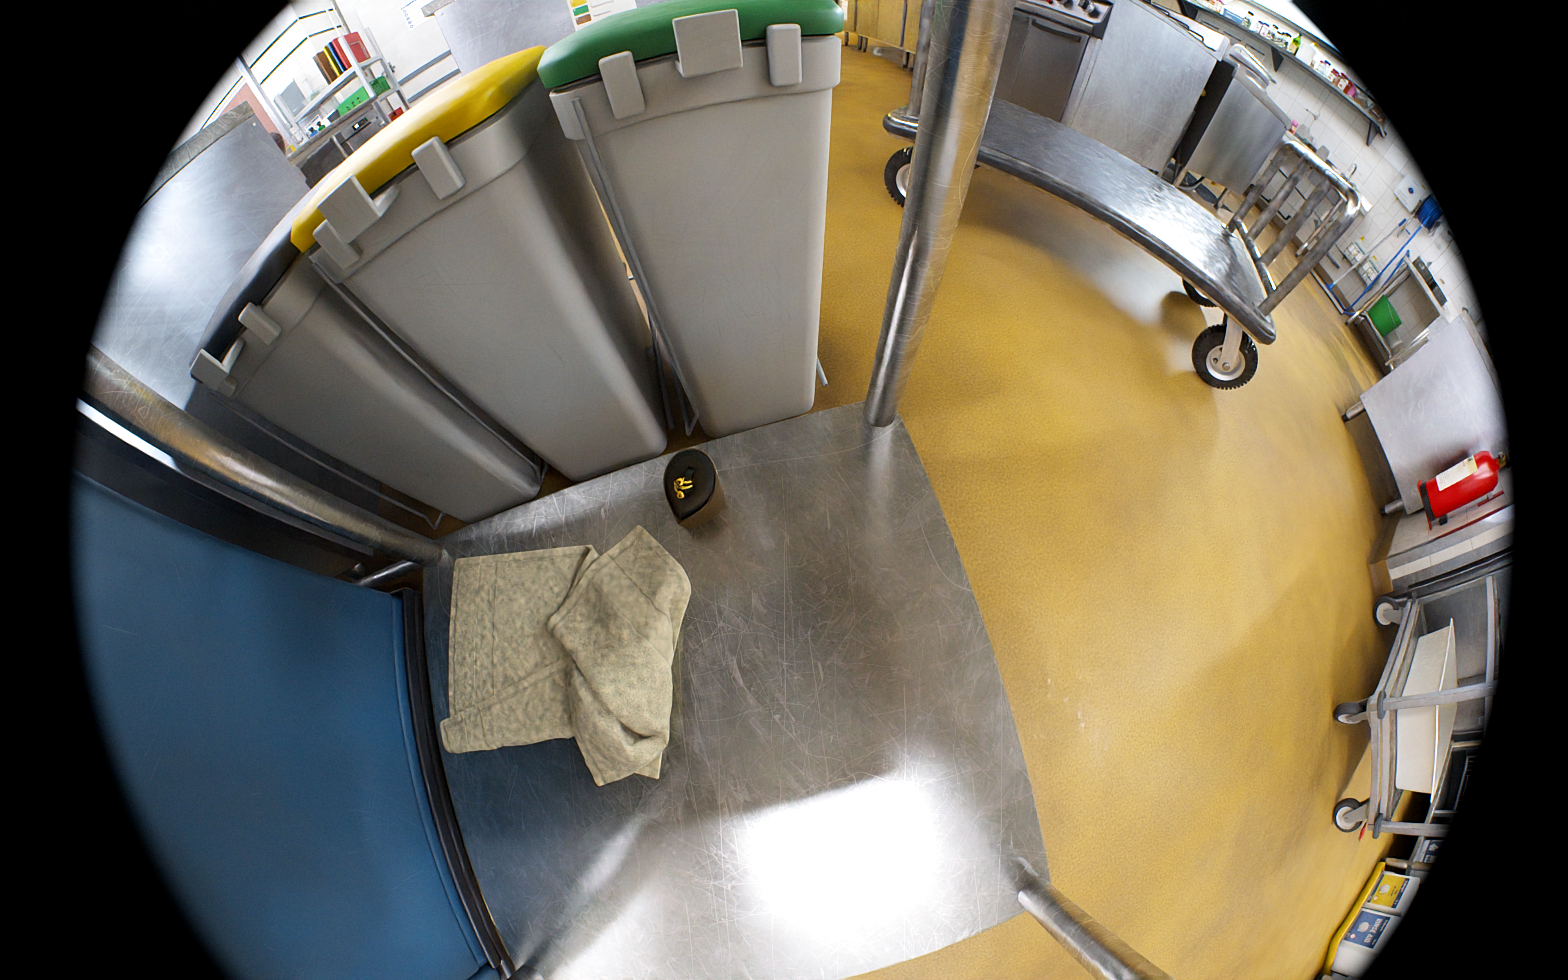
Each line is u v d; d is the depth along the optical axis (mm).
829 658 395
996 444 683
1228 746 469
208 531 211
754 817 347
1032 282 827
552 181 277
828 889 319
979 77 117
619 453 643
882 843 333
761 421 689
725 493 452
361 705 299
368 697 315
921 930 295
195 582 112
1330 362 831
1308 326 905
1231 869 366
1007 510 644
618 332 485
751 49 168
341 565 473
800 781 358
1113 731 517
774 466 460
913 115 630
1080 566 608
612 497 457
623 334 512
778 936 301
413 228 195
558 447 569
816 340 547
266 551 329
